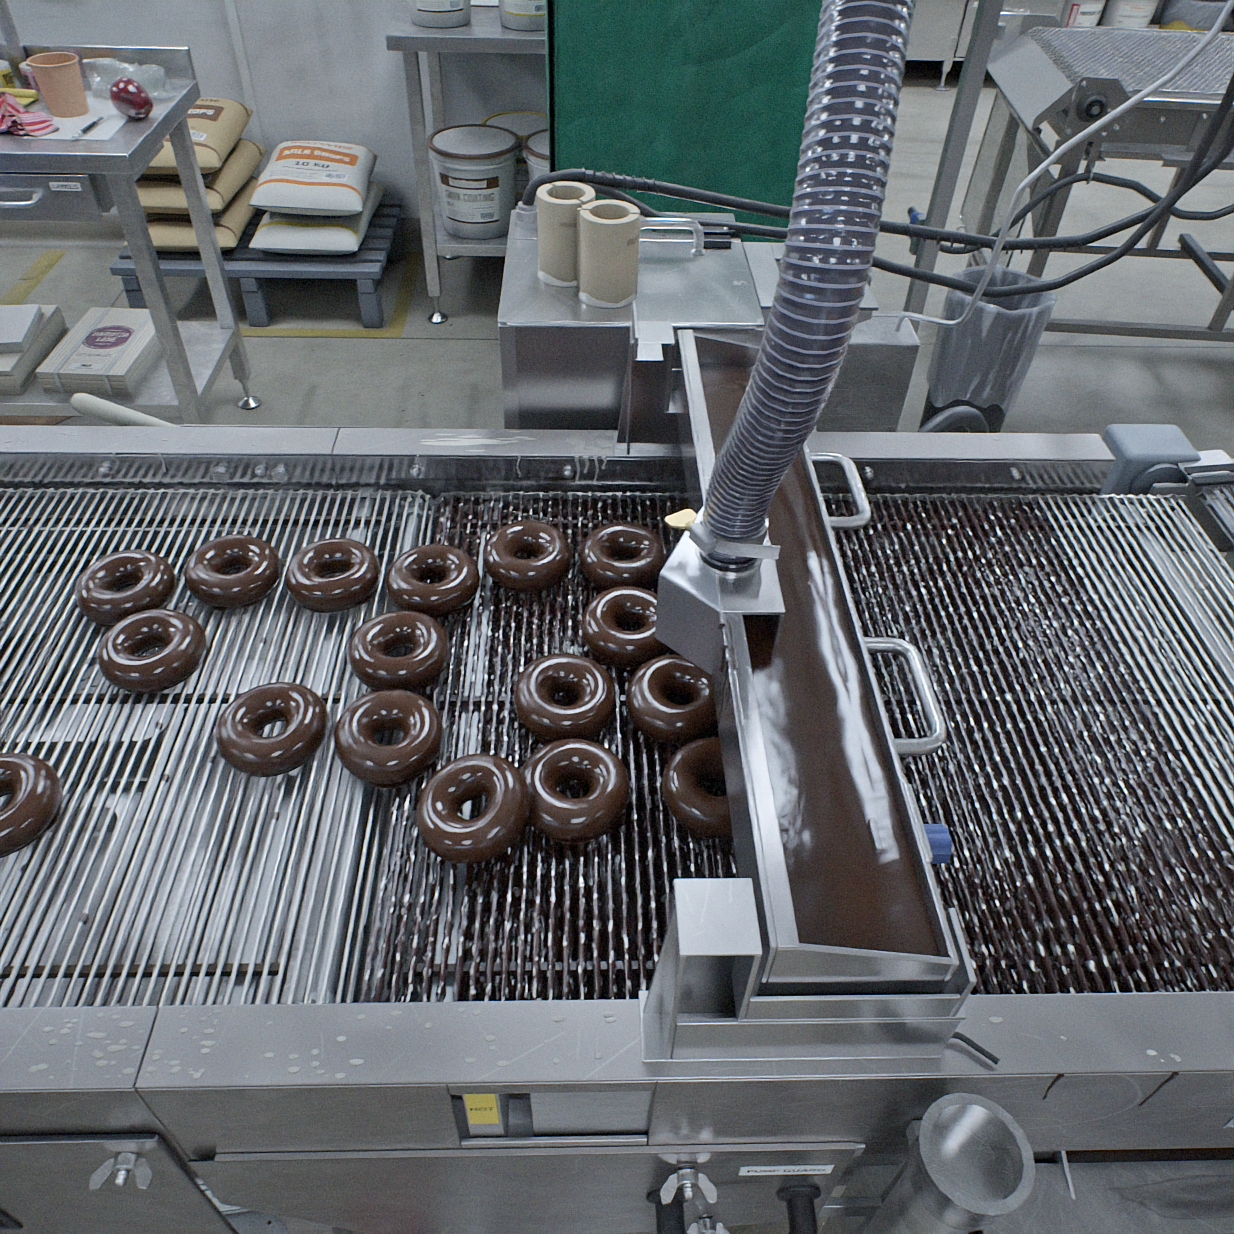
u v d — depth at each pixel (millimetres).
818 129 509
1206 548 1079
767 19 1962
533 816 779
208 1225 779
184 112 2257
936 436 1143
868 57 500
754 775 618
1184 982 719
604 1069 617
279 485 1115
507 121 3243
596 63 2015
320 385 2964
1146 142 2432
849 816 643
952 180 2259
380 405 2894
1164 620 1112
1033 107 2495
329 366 3045
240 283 3102
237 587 955
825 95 507
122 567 975
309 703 846
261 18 3141
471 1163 697
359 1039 627
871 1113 663
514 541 1019
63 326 2643
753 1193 761
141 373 2482
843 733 695
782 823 636
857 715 703
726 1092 631
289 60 3226
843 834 631
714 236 1216
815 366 553
